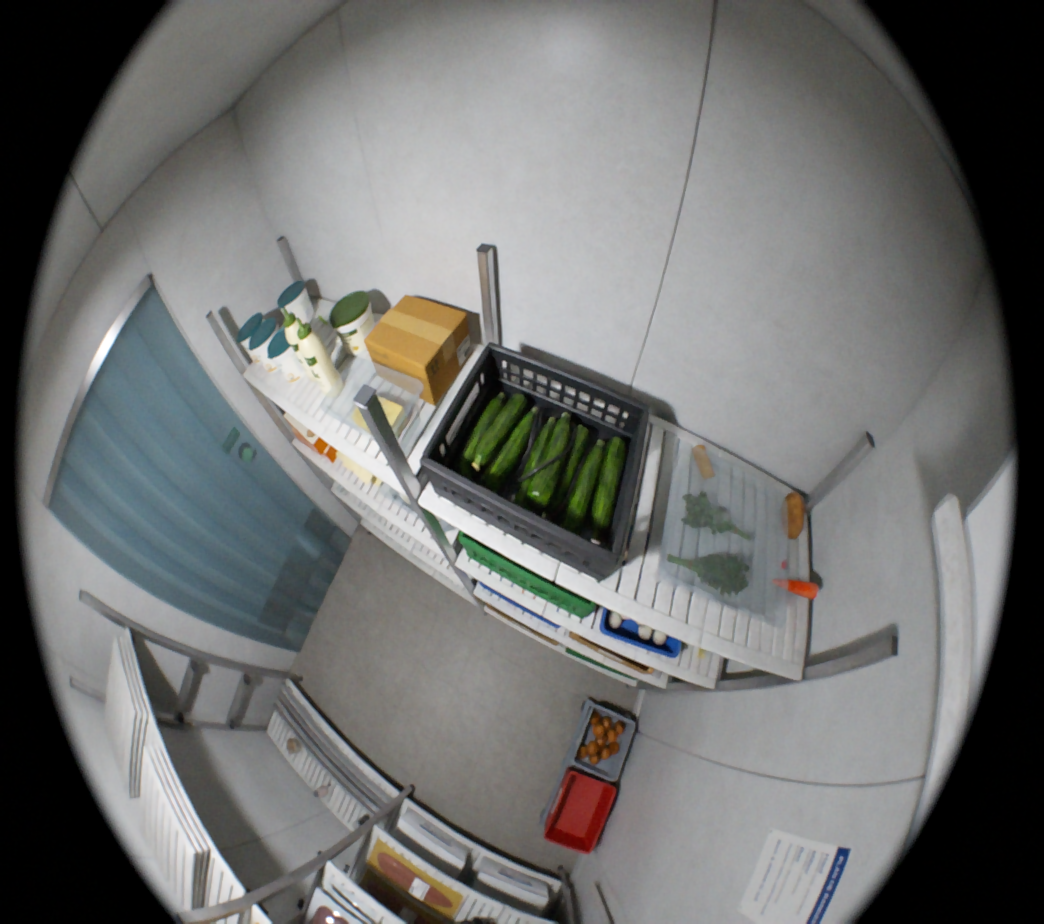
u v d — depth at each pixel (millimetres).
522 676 1705
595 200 482
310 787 1123
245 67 253
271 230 909
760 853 276
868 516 397
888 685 183
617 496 625
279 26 193
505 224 599
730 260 422
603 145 403
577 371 805
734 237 391
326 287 1044
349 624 1829
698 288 494
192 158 406
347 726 1502
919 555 196
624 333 656
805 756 334
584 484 600
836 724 288
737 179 323
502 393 742
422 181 588
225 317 839
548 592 868
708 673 795
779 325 434
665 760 971
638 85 303
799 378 467
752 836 339
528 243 610
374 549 2089
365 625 1833
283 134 551
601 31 259
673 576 562
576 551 494
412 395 798
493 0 260
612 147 398
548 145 442
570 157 443
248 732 1086
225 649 1062
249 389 1064
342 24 299
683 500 638
